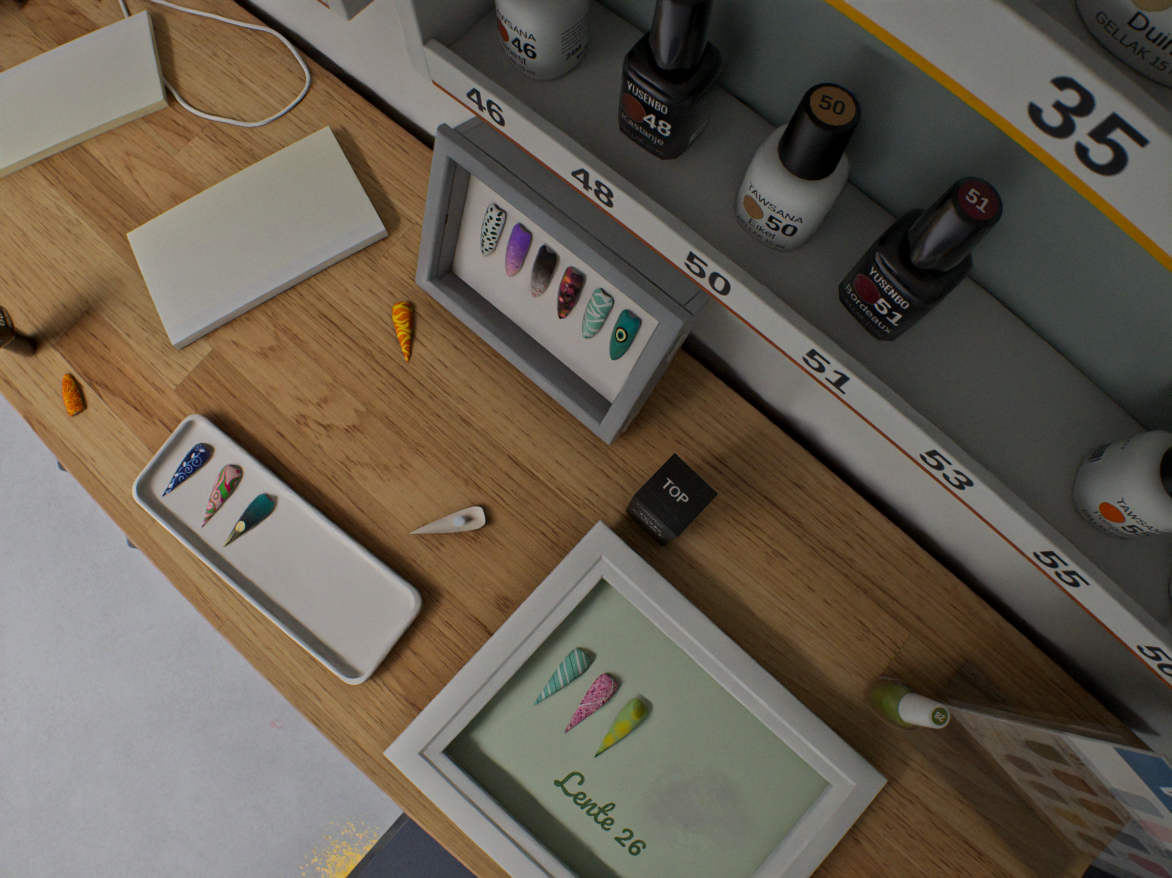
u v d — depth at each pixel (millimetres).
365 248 549
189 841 1228
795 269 279
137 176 558
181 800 1243
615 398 475
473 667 465
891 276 239
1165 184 119
